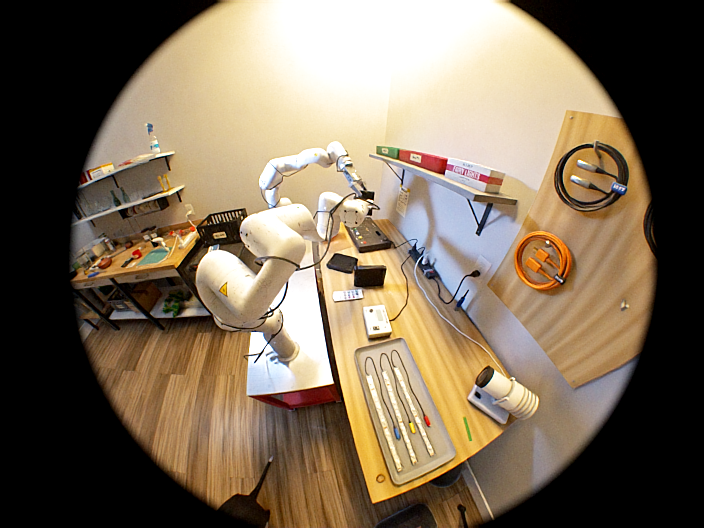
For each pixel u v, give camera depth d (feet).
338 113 3.613
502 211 1.666
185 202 3.603
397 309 2.410
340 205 1.608
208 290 0.889
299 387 1.844
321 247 3.538
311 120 3.557
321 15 1.925
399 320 2.261
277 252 0.870
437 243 2.992
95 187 1.935
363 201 1.887
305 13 1.817
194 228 3.869
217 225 3.496
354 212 1.612
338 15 1.993
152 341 3.395
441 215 2.776
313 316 2.772
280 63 2.472
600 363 0.621
